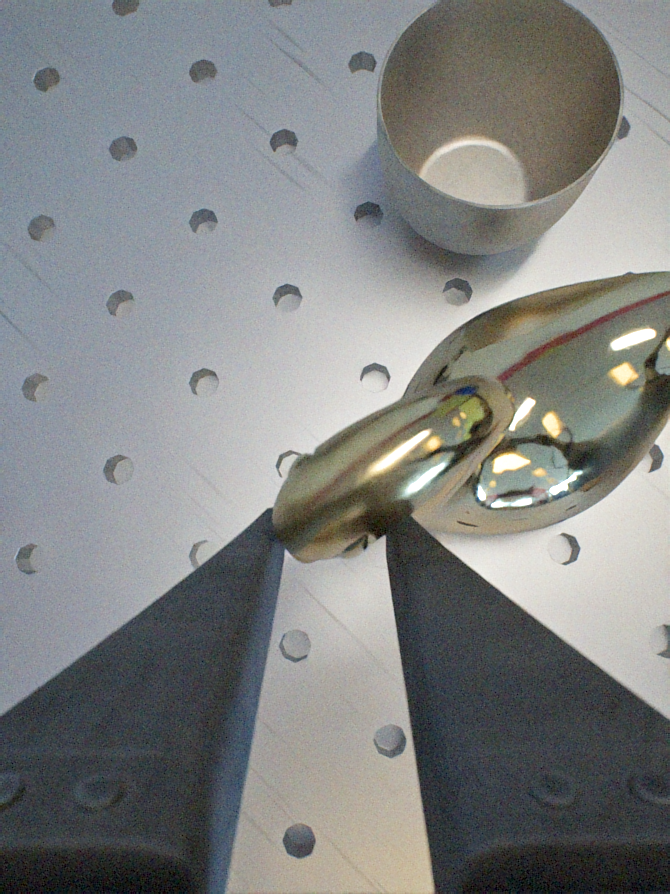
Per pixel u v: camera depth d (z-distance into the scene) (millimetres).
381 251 304
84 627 286
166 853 62
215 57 321
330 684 278
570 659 91
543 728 76
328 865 268
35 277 309
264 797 273
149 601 286
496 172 304
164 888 63
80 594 288
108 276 308
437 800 73
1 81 325
